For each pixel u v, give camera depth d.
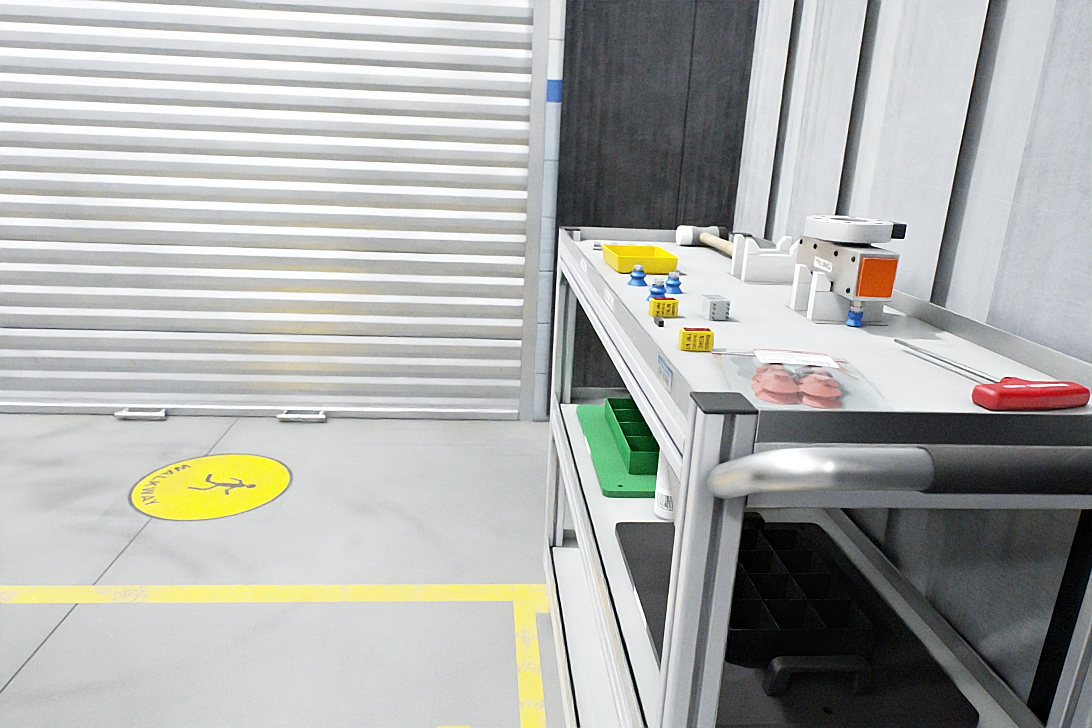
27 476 2.379
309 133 2.692
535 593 1.888
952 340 0.851
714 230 1.515
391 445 2.735
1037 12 0.829
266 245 2.787
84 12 2.534
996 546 0.830
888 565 1.006
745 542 1.026
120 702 1.477
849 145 1.243
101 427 2.779
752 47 2.636
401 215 2.787
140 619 1.725
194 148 2.677
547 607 1.834
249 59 2.617
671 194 2.763
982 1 0.888
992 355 0.795
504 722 1.470
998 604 0.826
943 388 0.675
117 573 1.894
